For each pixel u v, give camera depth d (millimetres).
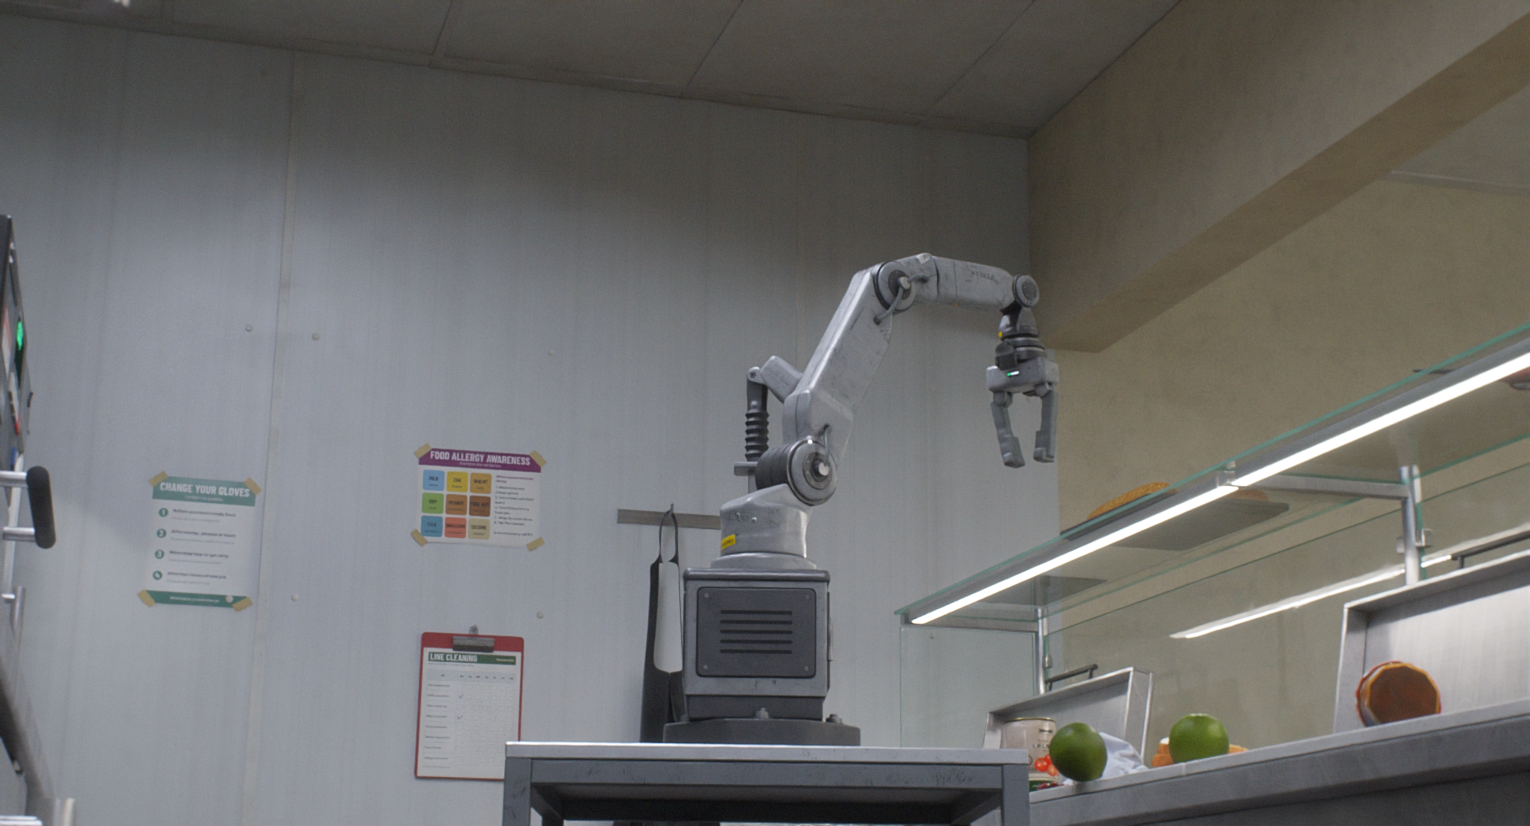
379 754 4684
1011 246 5411
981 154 5453
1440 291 5723
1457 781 2015
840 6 4768
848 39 4934
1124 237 4891
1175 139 4683
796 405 2598
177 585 4656
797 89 5213
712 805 2690
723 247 5198
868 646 5047
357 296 4923
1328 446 3122
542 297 5042
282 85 4999
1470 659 3071
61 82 4862
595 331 5057
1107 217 4988
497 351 4980
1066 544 3930
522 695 4799
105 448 4688
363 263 4946
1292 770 2197
